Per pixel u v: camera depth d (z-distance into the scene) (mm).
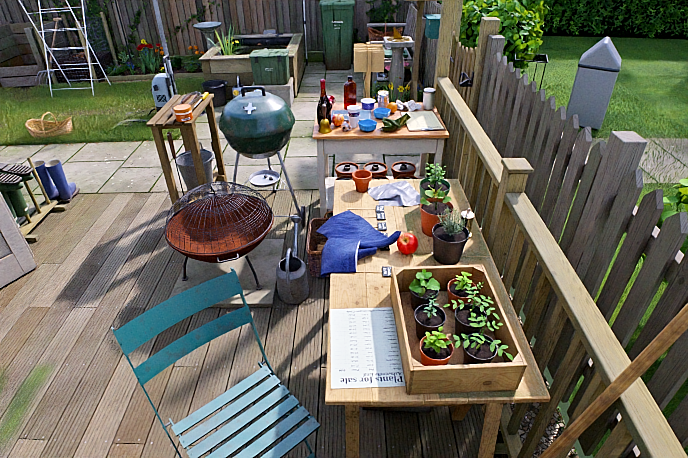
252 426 1351
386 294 1457
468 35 4689
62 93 5676
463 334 1162
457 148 2437
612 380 956
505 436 1656
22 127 4677
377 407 1873
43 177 3248
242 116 2581
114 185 3600
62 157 4085
